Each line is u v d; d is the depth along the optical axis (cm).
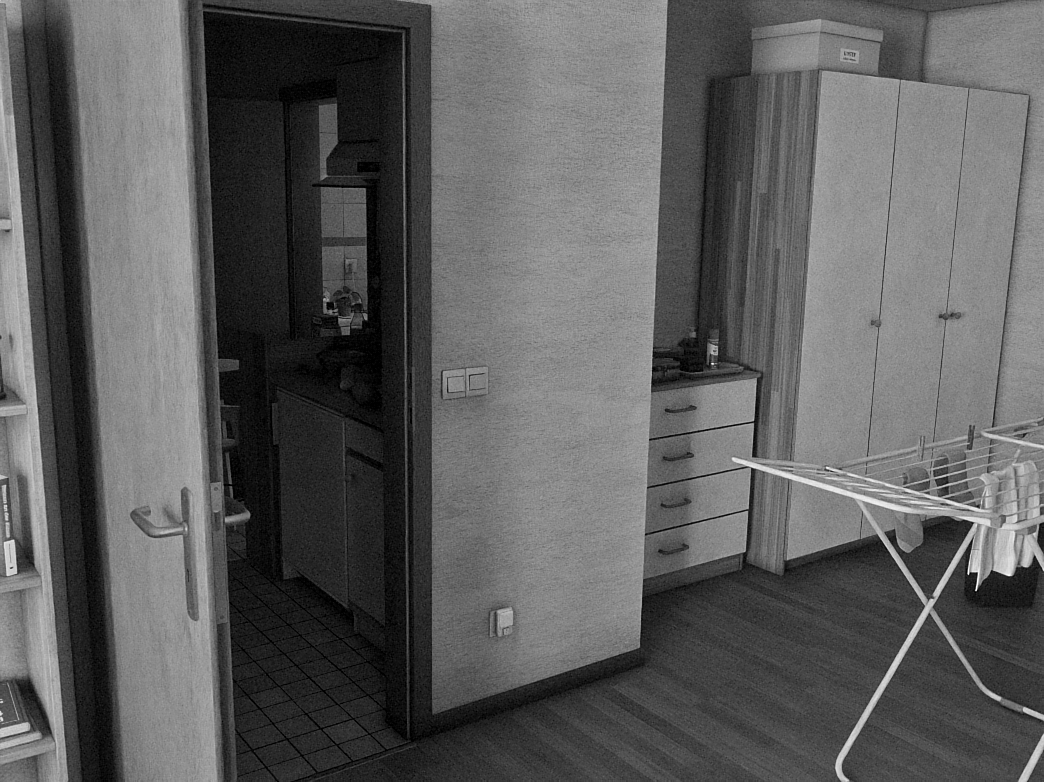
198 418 155.9
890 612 398.7
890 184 427.3
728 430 418.2
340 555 369.7
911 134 429.6
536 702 324.8
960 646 369.7
